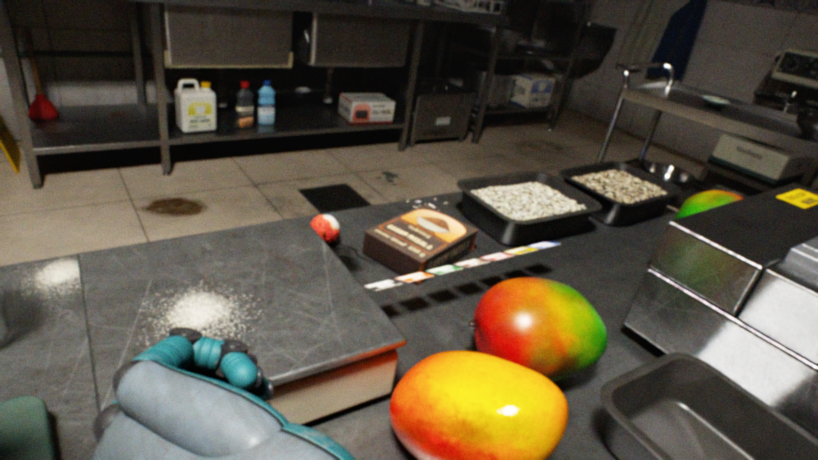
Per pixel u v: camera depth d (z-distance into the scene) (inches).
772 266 16.54
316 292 16.46
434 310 20.98
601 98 194.88
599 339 17.22
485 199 28.04
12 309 17.68
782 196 22.81
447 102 139.32
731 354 17.62
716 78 160.41
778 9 144.38
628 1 179.65
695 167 162.00
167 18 92.51
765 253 17.32
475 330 17.87
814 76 123.72
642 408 17.49
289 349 14.06
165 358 7.58
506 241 26.35
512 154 147.25
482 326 17.11
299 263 17.75
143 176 103.58
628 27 181.26
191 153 116.78
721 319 17.69
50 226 83.52
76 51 107.90
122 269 16.08
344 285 17.00
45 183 95.63
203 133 107.14
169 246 17.55
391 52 121.40
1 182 93.73
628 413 17.06
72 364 15.96
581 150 160.22
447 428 12.63
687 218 19.04
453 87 145.88
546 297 16.89
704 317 18.16
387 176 120.50
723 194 28.25
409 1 134.00
